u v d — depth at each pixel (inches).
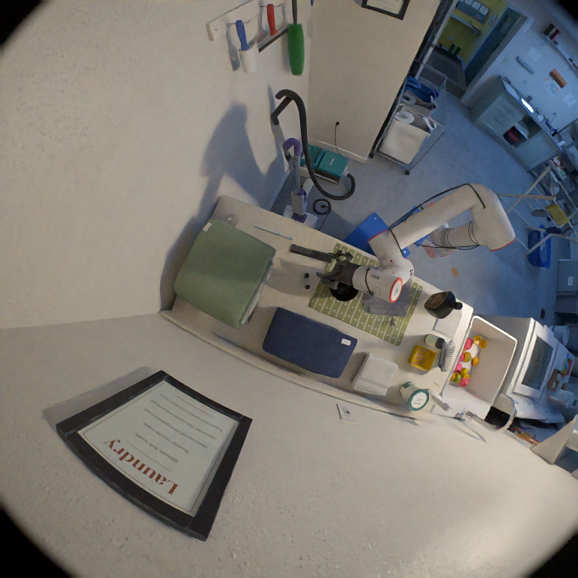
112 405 9.34
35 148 5.10
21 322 7.46
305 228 36.67
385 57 29.31
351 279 26.67
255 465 12.01
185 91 16.60
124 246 20.18
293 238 36.53
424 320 35.50
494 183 75.33
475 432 27.52
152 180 20.25
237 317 28.98
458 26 54.72
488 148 77.16
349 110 51.71
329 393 31.15
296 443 16.70
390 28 21.06
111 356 14.95
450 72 82.55
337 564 4.18
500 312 70.51
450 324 35.23
